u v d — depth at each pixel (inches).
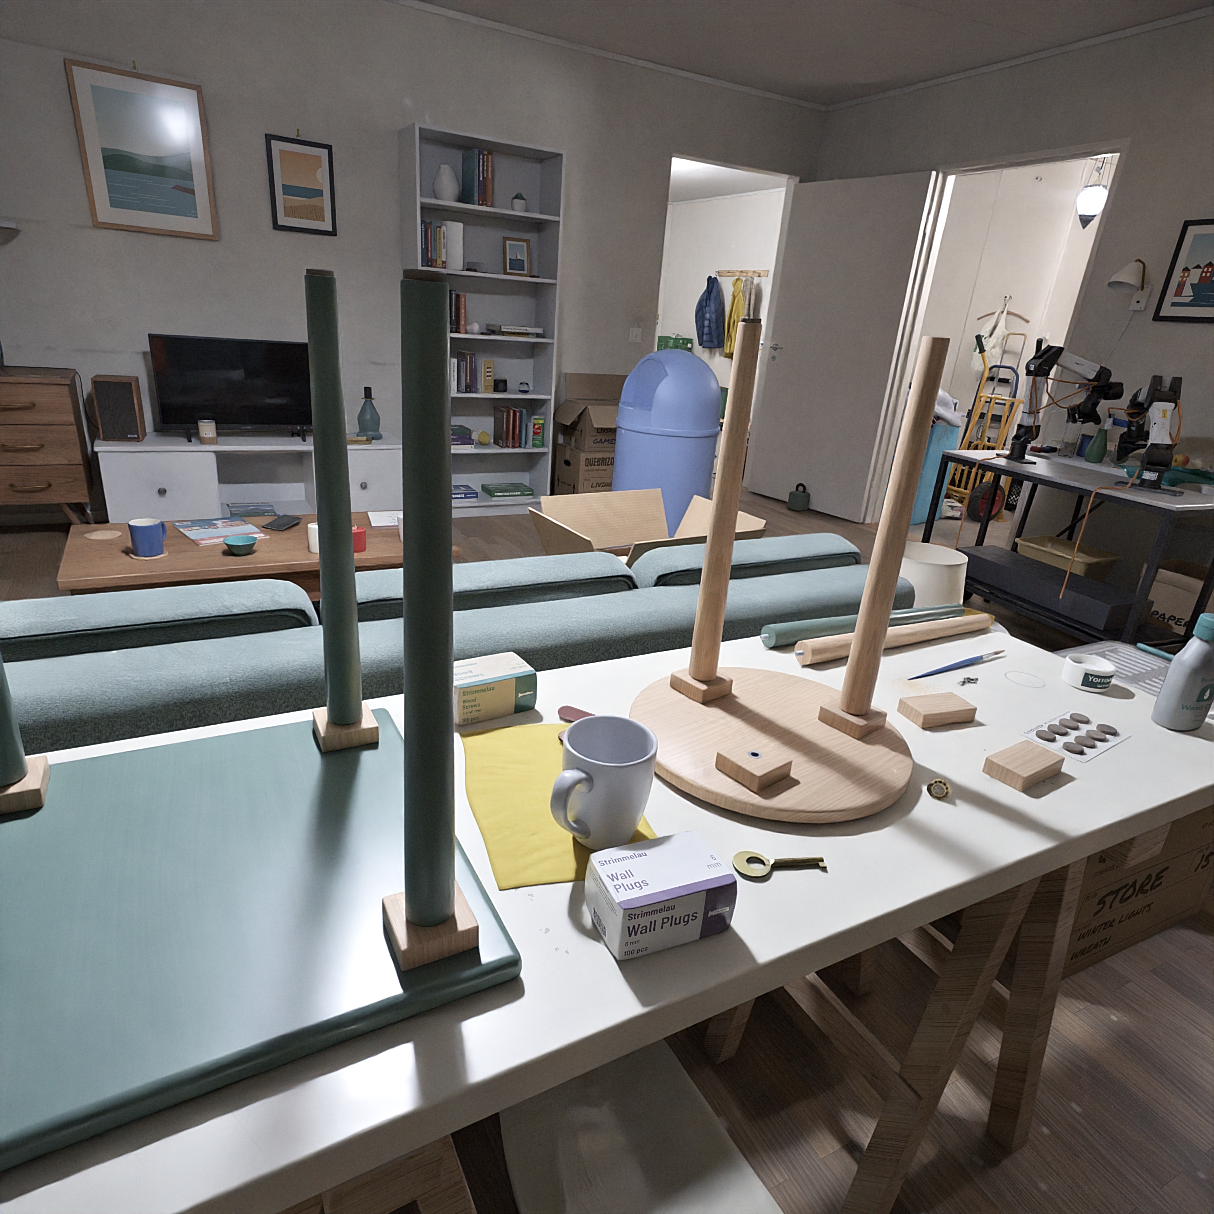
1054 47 151.00
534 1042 20.41
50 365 144.51
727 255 361.28
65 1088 17.66
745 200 346.74
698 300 370.59
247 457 163.91
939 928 67.37
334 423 26.99
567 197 177.54
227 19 139.39
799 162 202.45
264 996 20.13
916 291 183.44
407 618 18.45
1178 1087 55.18
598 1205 44.46
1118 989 62.83
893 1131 41.91
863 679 34.54
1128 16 135.36
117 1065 18.21
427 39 154.34
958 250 233.75
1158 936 68.81
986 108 164.20
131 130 137.90
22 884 23.21
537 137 170.08
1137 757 37.04
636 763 25.75
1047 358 123.60
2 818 25.85
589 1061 21.06
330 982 20.65
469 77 159.99
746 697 37.80
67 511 141.47
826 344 201.34
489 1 148.12
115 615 37.53
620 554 78.53
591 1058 21.06
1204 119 132.30
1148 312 141.91
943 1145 49.75
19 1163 16.82
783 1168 47.57
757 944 24.13
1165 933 69.24
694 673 37.31
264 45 142.95
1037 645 131.30
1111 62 143.40
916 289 183.22
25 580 125.02
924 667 44.97
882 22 143.73
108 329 146.58
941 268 239.24
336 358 26.39
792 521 200.29
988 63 161.66
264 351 151.30
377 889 23.91
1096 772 35.44
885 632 33.92
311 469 159.84
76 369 146.46
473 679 35.06
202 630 39.16
